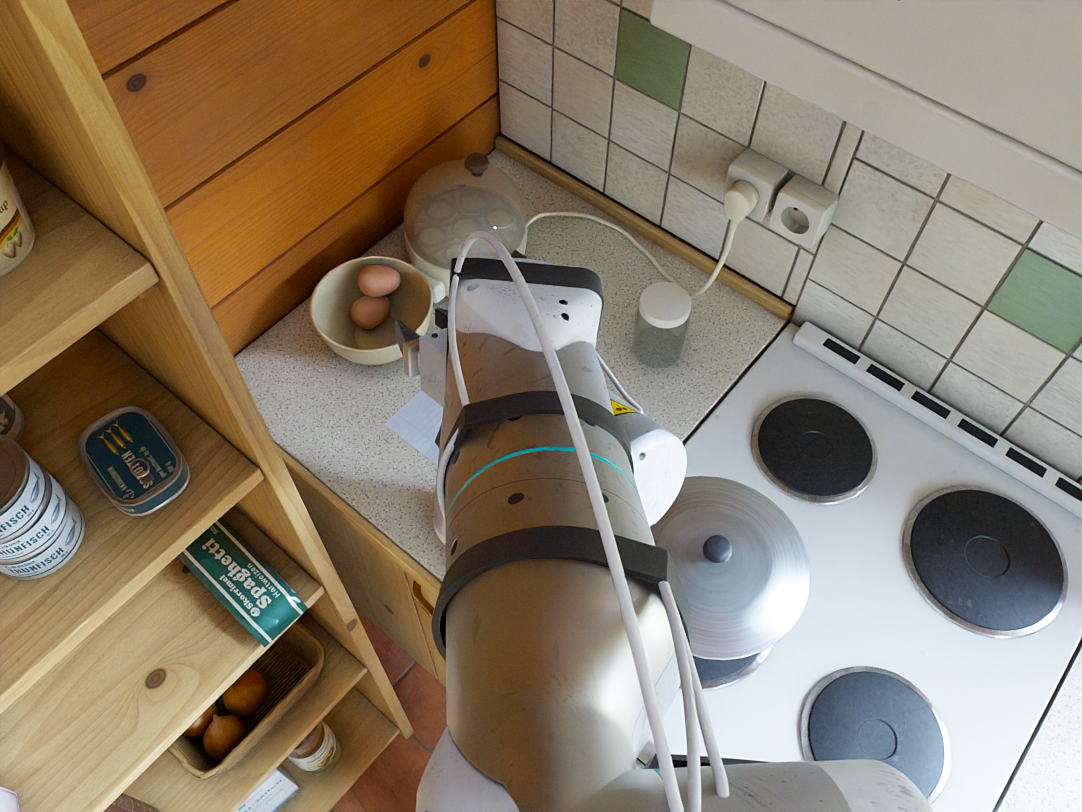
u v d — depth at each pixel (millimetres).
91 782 976
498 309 560
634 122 1203
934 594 1032
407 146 1257
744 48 432
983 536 1072
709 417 1167
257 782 1298
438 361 808
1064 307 958
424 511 1090
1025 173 380
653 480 690
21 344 564
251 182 1062
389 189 1280
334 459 1127
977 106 374
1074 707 972
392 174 1266
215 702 1349
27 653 750
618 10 1092
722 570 903
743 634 877
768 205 1099
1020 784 929
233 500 842
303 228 1181
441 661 1555
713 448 1142
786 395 1186
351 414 1163
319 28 1011
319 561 1047
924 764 931
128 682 1035
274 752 1319
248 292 1166
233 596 1065
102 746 996
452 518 444
